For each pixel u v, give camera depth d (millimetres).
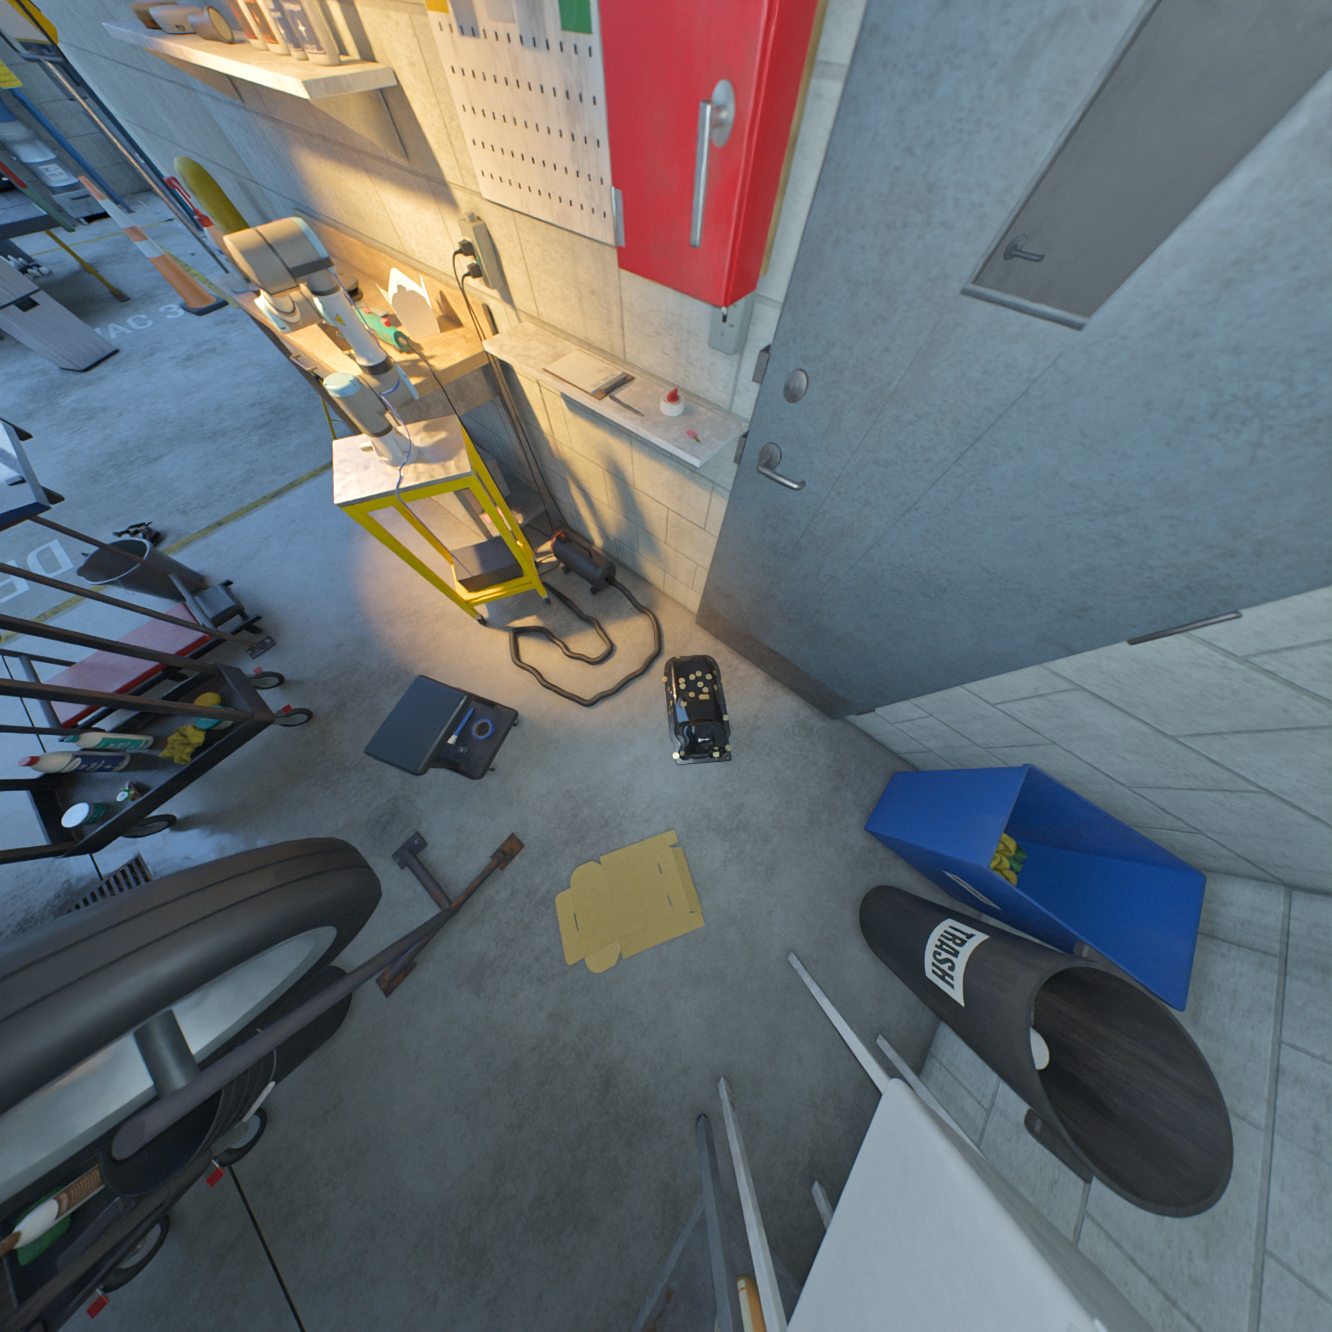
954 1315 435
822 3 352
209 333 2832
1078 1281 445
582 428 1186
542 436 1406
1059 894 997
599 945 1157
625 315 768
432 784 1388
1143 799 821
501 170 699
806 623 1101
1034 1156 775
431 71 655
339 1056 1059
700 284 514
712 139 394
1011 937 808
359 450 1002
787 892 1241
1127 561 492
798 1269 898
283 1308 869
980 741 1045
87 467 2156
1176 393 368
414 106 728
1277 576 415
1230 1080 652
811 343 545
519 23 517
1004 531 563
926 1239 495
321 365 1171
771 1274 641
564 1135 993
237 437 2283
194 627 1391
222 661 1609
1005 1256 434
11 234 2400
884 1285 498
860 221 422
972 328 426
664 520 1278
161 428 2319
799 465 713
